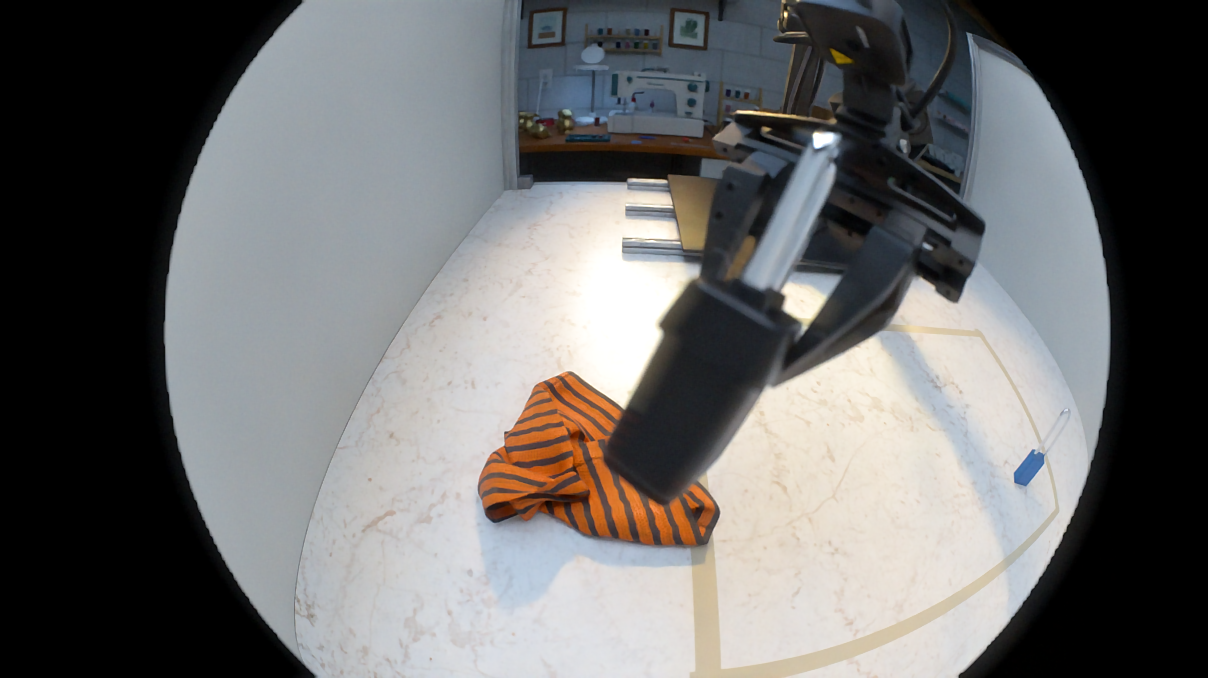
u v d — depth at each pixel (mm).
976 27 959
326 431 286
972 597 172
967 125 1673
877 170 154
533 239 643
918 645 157
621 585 242
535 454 308
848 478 313
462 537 259
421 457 312
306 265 254
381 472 291
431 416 350
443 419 349
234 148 110
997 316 561
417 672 151
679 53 1715
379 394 363
